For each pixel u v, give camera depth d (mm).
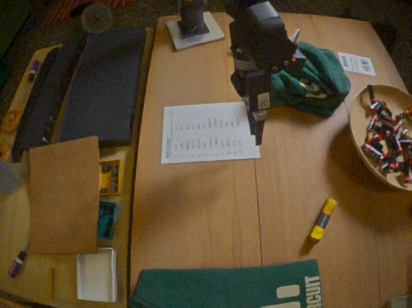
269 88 420
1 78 1828
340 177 563
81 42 830
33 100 768
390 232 495
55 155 621
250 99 428
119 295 508
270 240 514
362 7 2119
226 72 709
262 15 303
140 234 531
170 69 725
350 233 505
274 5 2086
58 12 2316
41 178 615
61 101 739
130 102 680
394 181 503
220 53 744
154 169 594
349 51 741
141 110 726
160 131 637
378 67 710
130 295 474
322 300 448
